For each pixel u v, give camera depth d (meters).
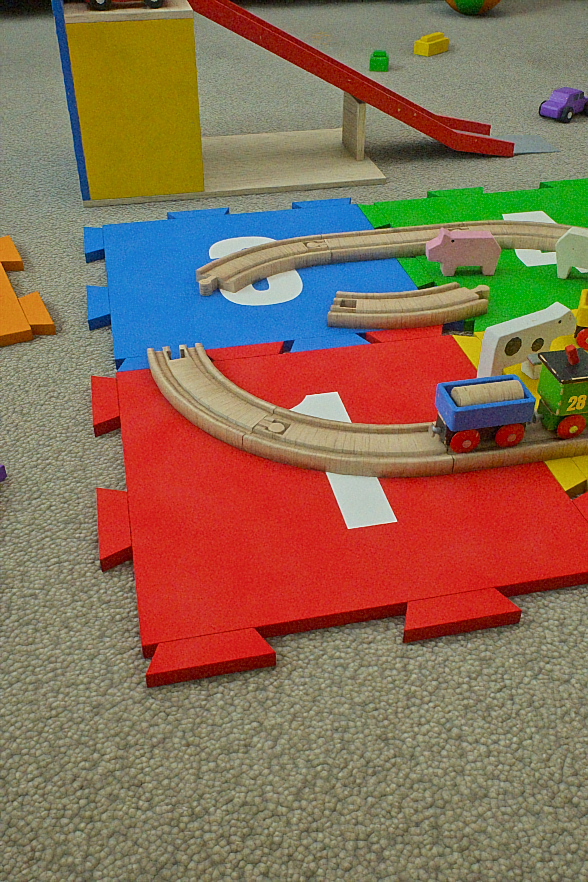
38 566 0.521
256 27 0.959
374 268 0.827
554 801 0.399
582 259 0.790
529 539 0.525
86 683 0.452
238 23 0.953
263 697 0.445
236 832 0.387
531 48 1.605
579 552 0.516
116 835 0.386
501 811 0.395
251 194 1.012
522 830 0.388
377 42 1.644
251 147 1.124
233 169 1.057
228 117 1.257
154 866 0.375
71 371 0.699
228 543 0.522
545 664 0.462
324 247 0.837
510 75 1.448
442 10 1.893
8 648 0.471
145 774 0.410
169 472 0.577
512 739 0.426
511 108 1.293
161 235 0.890
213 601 0.484
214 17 0.944
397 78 1.432
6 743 0.424
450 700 0.444
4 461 0.604
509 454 0.577
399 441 0.585
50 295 0.806
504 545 0.520
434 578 0.498
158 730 0.430
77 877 0.371
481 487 0.564
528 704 0.442
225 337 0.721
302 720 0.434
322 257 0.829
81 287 0.819
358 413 0.632
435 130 1.074
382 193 1.015
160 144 0.955
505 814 0.394
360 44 1.630
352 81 1.017
